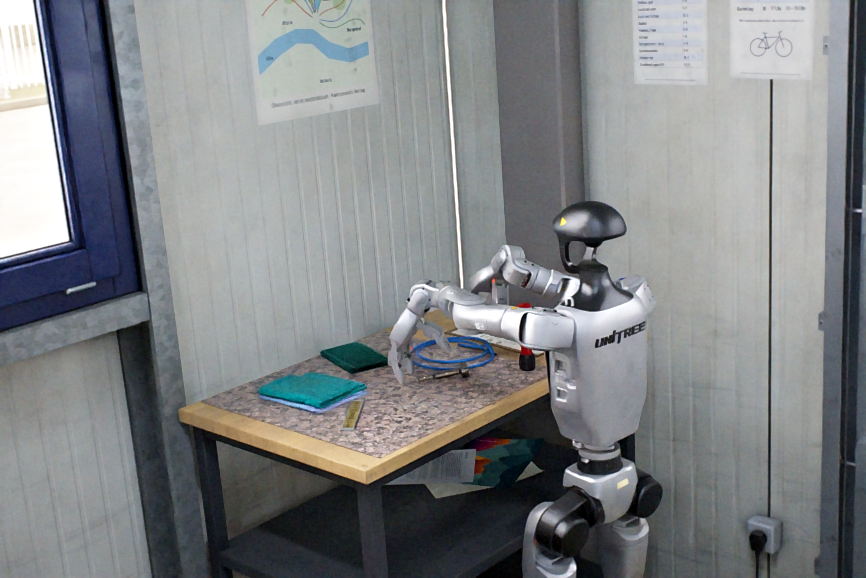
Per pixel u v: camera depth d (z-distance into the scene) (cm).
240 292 305.9
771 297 300.3
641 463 339.6
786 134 286.8
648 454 337.2
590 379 239.9
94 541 283.6
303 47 310.3
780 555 316.6
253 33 298.1
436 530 290.3
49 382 269.4
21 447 266.5
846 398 281.8
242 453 313.4
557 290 269.9
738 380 312.0
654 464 336.8
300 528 296.1
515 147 329.1
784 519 313.0
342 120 323.8
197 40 286.4
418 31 340.6
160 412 277.4
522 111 324.5
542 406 345.5
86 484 280.0
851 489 294.3
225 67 293.4
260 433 260.2
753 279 302.0
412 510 301.3
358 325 338.4
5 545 266.9
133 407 284.7
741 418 314.2
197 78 287.8
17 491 267.1
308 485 332.3
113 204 262.1
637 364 247.8
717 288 309.5
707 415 321.0
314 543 288.2
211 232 296.8
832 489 287.8
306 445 252.2
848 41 259.3
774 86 285.9
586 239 236.8
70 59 248.2
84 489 279.7
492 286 278.0
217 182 296.1
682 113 303.9
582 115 324.2
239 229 303.0
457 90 351.3
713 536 329.4
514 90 324.6
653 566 345.8
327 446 250.9
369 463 241.3
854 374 286.4
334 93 319.8
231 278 303.4
